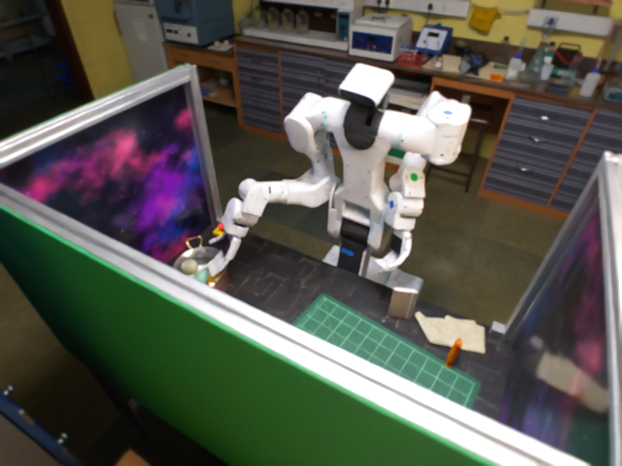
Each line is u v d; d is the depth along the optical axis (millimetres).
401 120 1067
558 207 2820
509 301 2268
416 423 392
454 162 3495
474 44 3056
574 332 750
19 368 1937
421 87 3173
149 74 4288
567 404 656
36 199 992
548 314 972
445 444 378
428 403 408
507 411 1012
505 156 2808
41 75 5424
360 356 1217
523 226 2799
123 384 1057
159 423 1735
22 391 1843
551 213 2876
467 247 2629
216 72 4611
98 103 1044
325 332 1286
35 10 6462
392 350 1232
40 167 975
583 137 2474
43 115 4345
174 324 564
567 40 2745
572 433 595
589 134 2446
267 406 569
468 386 1136
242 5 3918
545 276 1052
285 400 519
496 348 1237
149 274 553
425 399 411
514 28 2871
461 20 3021
